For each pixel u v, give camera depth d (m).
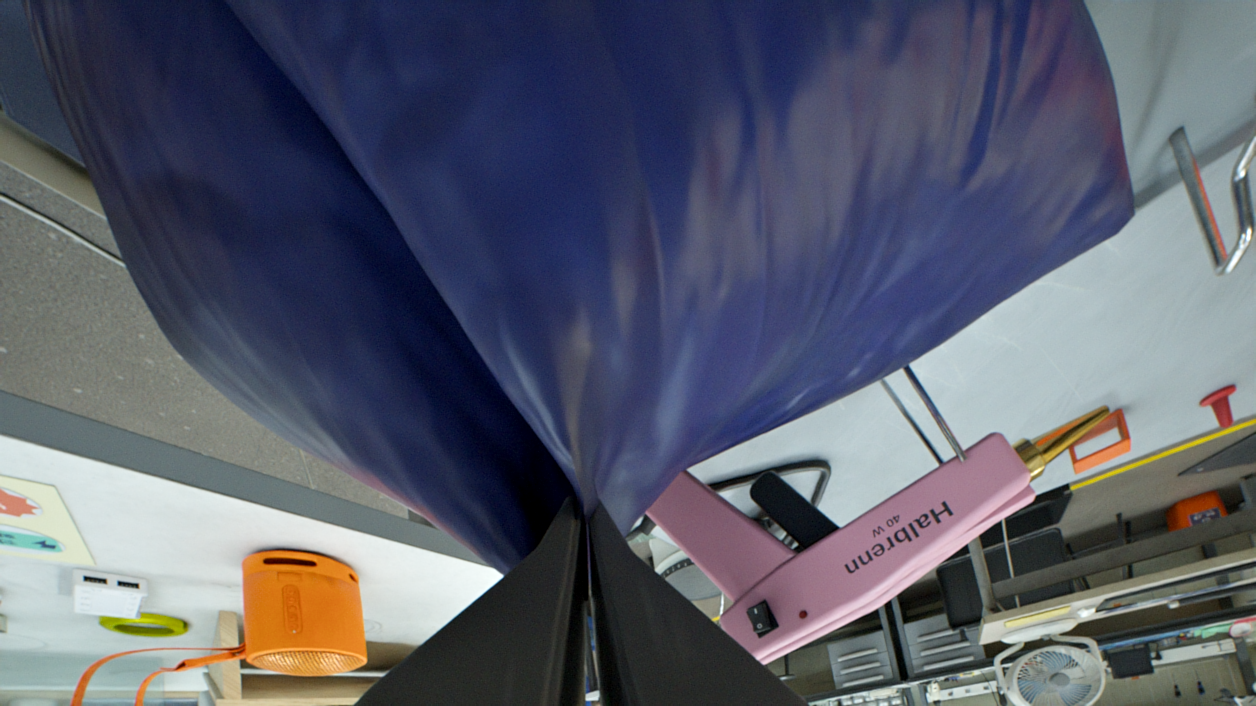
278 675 0.583
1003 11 0.087
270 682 0.517
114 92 0.081
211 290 0.090
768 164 0.076
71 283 0.673
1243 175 0.122
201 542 0.300
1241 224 0.125
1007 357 0.230
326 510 0.303
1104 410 0.154
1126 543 2.559
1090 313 0.210
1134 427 0.317
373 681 0.625
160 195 0.085
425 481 0.090
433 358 0.087
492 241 0.060
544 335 0.065
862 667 3.252
